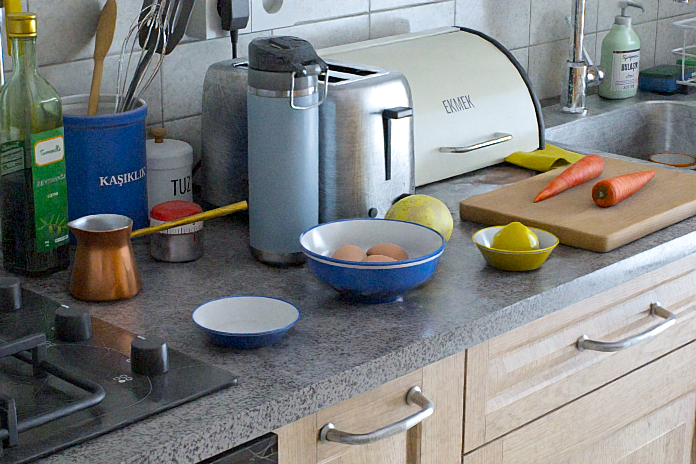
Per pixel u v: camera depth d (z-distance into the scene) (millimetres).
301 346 1452
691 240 1825
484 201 1868
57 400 1309
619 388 1833
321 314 1538
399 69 2045
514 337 1640
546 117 2412
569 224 1775
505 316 1565
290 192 1649
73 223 1585
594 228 1760
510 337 1634
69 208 1740
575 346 1739
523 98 2158
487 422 1637
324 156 1727
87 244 1561
